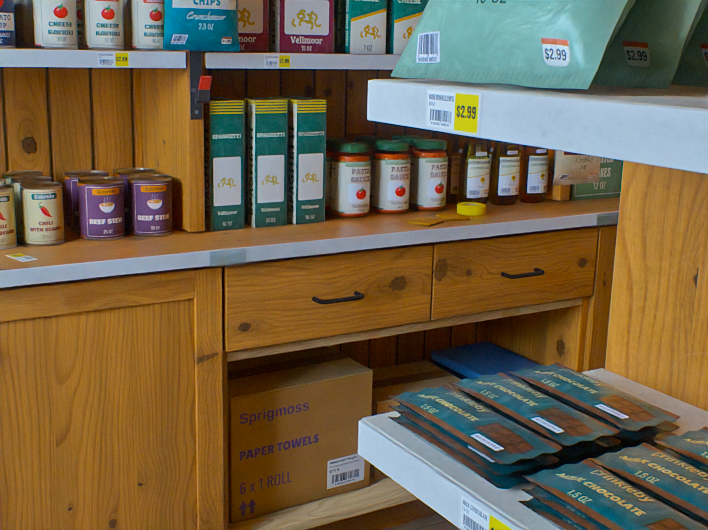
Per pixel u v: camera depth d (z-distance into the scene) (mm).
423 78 683
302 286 1907
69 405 1717
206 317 1812
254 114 1933
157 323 1771
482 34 632
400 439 753
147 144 2069
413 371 2427
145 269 1709
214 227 1937
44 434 1704
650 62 626
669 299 855
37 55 1675
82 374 1717
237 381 2071
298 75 2259
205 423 1859
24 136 1968
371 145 2204
